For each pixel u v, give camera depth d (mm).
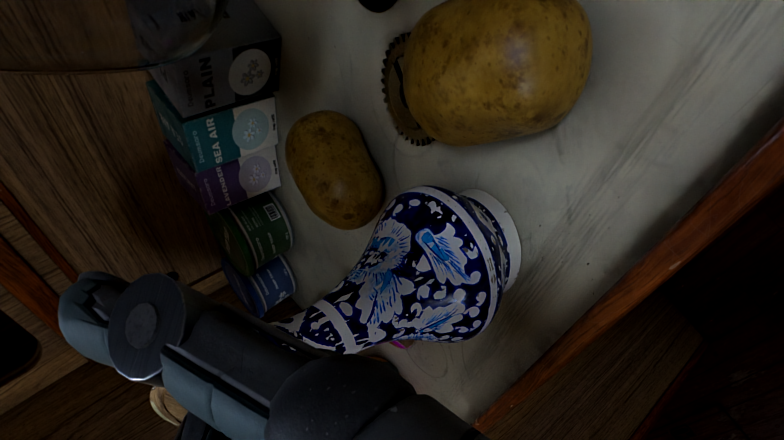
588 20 143
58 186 359
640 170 185
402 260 226
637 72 158
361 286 225
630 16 146
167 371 59
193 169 361
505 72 142
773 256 772
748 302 867
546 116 161
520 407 763
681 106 155
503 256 254
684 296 974
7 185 322
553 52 137
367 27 236
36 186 343
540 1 129
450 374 455
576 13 136
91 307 67
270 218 481
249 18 283
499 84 146
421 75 160
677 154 169
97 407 549
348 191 286
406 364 523
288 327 207
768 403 975
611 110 176
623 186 196
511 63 139
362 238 407
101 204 409
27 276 392
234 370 58
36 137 312
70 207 385
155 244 505
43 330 464
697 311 973
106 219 427
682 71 146
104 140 360
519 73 141
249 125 360
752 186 132
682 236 162
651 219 196
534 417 765
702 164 164
